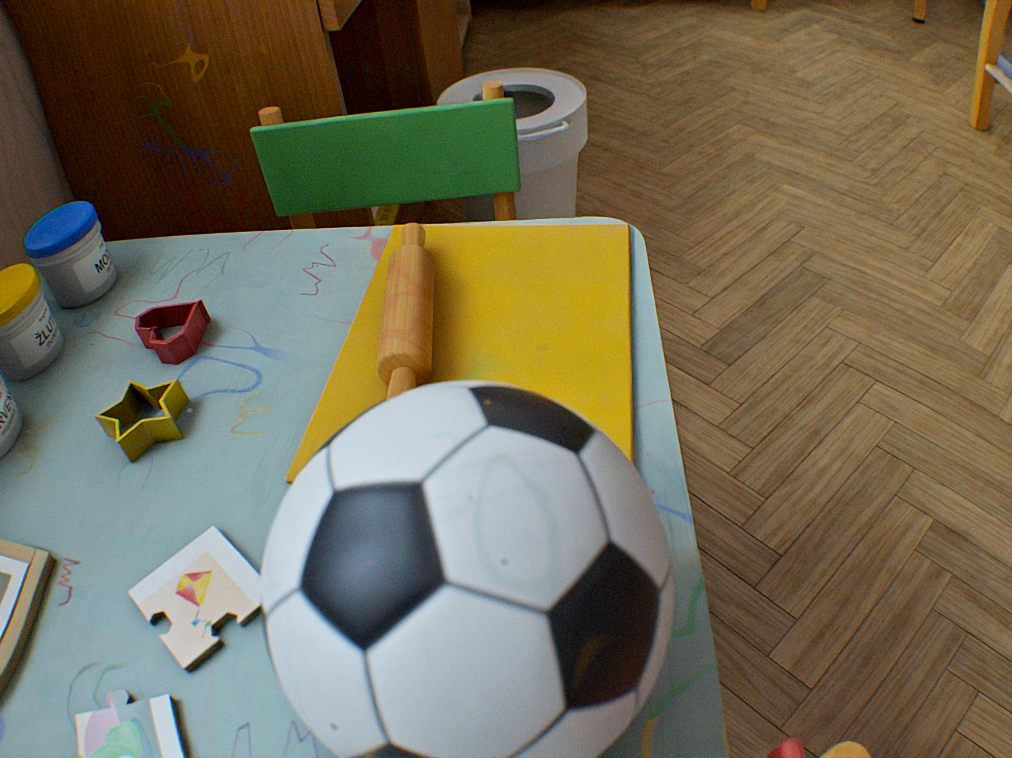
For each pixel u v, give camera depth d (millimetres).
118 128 806
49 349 494
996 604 758
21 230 780
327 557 205
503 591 194
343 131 703
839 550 847
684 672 309
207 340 505
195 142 821
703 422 1013
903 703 694
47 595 352
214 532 374
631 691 218
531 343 467
